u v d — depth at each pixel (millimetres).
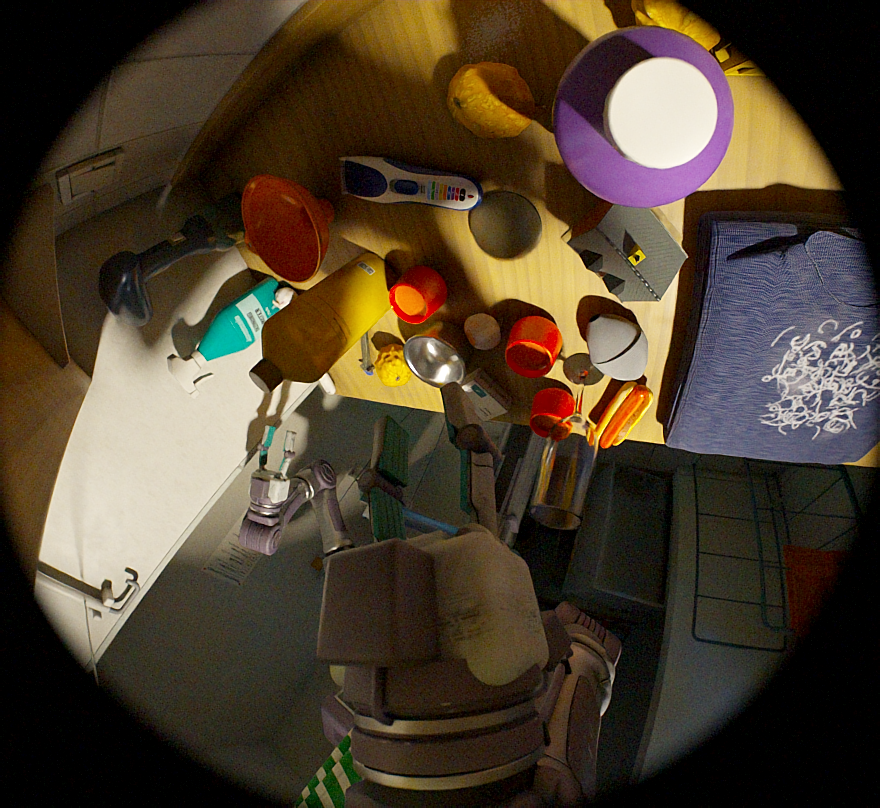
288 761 829
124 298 295
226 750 698
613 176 89
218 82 196
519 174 245
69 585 261
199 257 459
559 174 229
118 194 285
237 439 572
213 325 445
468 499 116
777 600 770
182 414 466
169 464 444
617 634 1926
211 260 481
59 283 262
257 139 319
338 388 740
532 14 138
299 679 1136
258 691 921
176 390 454
